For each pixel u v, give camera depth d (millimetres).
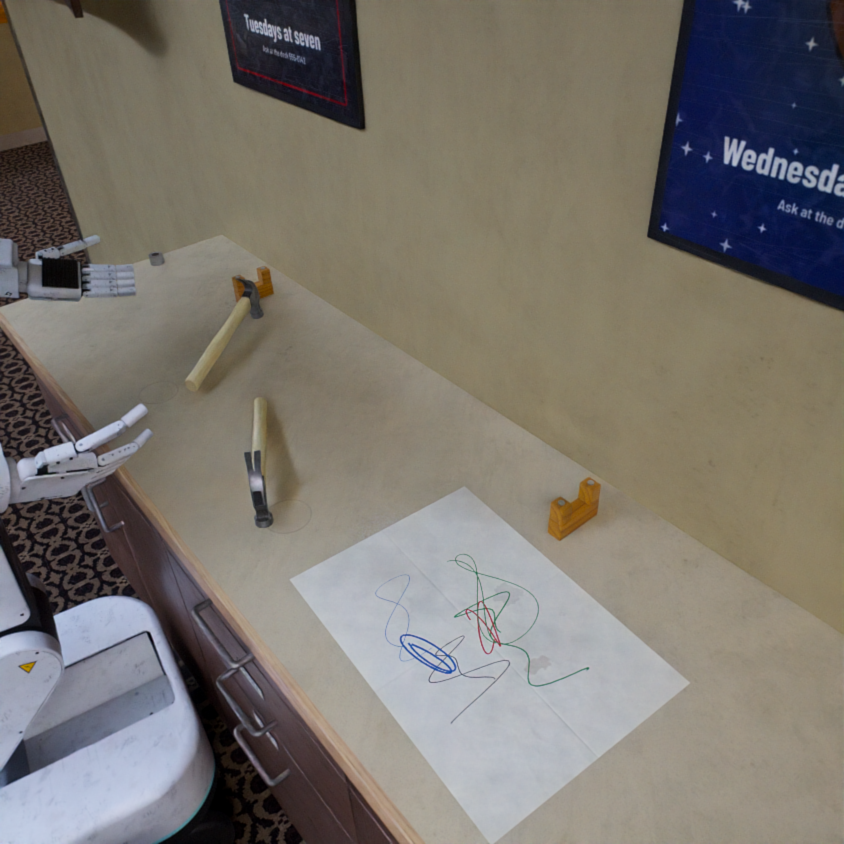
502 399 1268
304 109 1367
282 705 1100
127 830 1332
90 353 1482
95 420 1310
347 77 1207
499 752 817
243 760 1759
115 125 2180
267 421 1292
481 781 793
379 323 1480
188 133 1807
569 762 806
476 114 1036
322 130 1350
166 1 1609
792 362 822
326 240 1505
